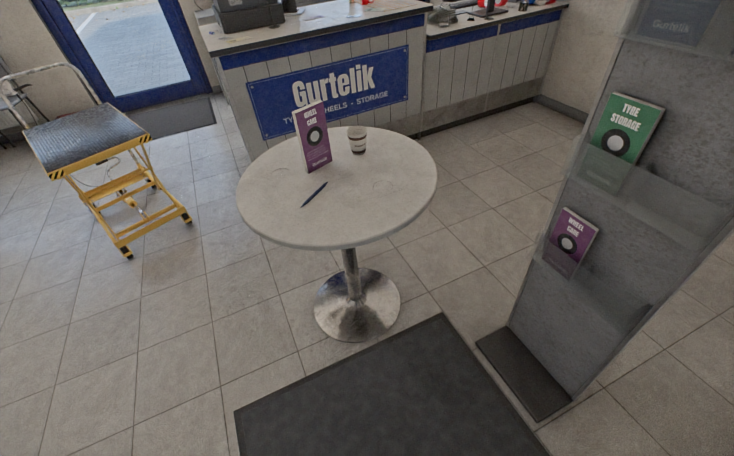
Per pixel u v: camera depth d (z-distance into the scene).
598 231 0.881
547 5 2.435
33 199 2.536
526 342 1.347
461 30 2.207
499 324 1.463
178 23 3.376
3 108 2.695
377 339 1.461
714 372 1.247
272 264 1.838
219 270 1.840
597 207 0.860
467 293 1.592
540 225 1.875
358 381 1.333
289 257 1.865
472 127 2.749
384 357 1.395
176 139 3.068
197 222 2.162
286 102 2.043
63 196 2.530
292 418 1.255
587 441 1.127
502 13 2.382
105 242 2.097
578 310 1.037
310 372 1.381
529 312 1.263
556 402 1.202
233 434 1.237
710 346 1.317
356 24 1.896
